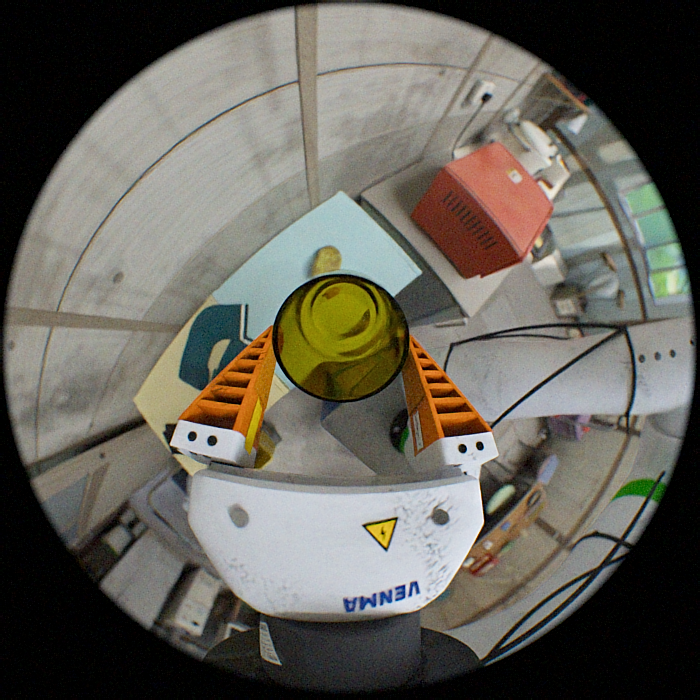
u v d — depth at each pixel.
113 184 0.084
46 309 0.077
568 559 0.066
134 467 0.572
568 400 0.150
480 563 0.882
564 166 0.313
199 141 0.127
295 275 0.436
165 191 0.149
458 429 0.098
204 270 0.342
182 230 0.223
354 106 0.205
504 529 0.911
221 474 0.056
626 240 0.577
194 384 0.398
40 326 0.074
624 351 0.095
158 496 1.196
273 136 0.191
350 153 0.329
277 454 1.311
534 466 1.418
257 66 0.076
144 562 0.745
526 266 1.488
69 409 0.171
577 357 0.137
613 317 1.053
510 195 0.307
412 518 0.051
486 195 0.300
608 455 0.772
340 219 0.441
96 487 0.278
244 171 0.219
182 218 0.206
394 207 0.499
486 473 1.498
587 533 0.075
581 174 0.616
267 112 0.147
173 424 0.409
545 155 0.328
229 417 0.084
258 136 0.176
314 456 1.337
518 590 0.555
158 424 0.406
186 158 0.134
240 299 0.425
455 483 0.060
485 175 0.300
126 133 0.053
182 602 0.645
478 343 0.274
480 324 1.436
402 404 0.544
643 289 0.598
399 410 0.543
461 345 0.296
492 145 0.303
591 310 1.300
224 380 0.093
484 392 0.229
